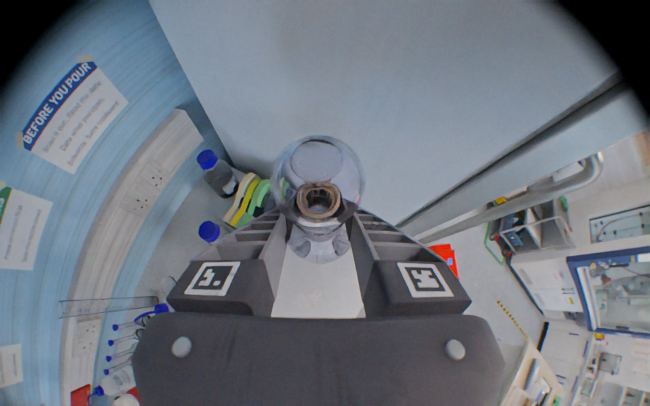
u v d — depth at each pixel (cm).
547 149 7.4
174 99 24.6
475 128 11.9
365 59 11.3
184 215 51.1
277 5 6.7
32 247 11.0
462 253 156.4
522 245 141.1
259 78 18.6
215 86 22.1
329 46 11.0
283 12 7.5
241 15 7.9
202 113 34.5
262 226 10.0
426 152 19.3
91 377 31.0
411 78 11.1
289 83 18.3
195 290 5.6
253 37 11.3
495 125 10.0
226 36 11.1
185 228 51.0
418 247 7.8
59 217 15.4
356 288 54.4
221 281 5.9
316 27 9.0
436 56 7.6
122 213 28.5
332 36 9.7
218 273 6.2
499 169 13.9
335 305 53.7
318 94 18.8
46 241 14.0
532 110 5.9
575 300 94.0
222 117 31.9
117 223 28.4
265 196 47.1
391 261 6.8
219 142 48.6
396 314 5.7
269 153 40.6
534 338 166.4
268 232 8.9
